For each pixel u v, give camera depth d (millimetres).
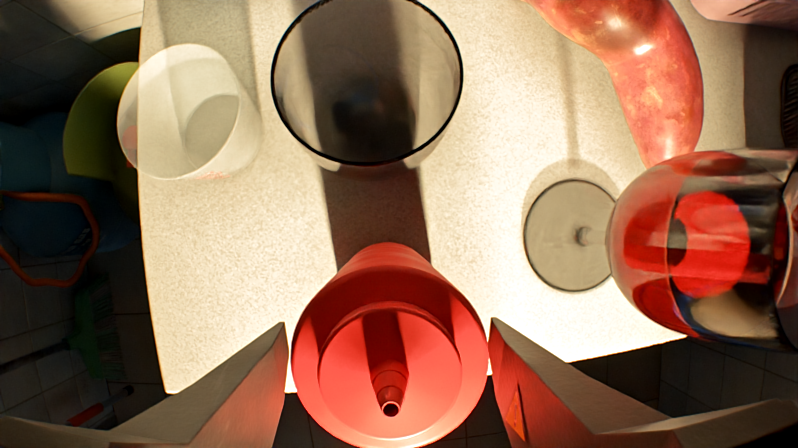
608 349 288
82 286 1094
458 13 282
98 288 1092
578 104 284
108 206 814
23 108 747
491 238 285
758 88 287
